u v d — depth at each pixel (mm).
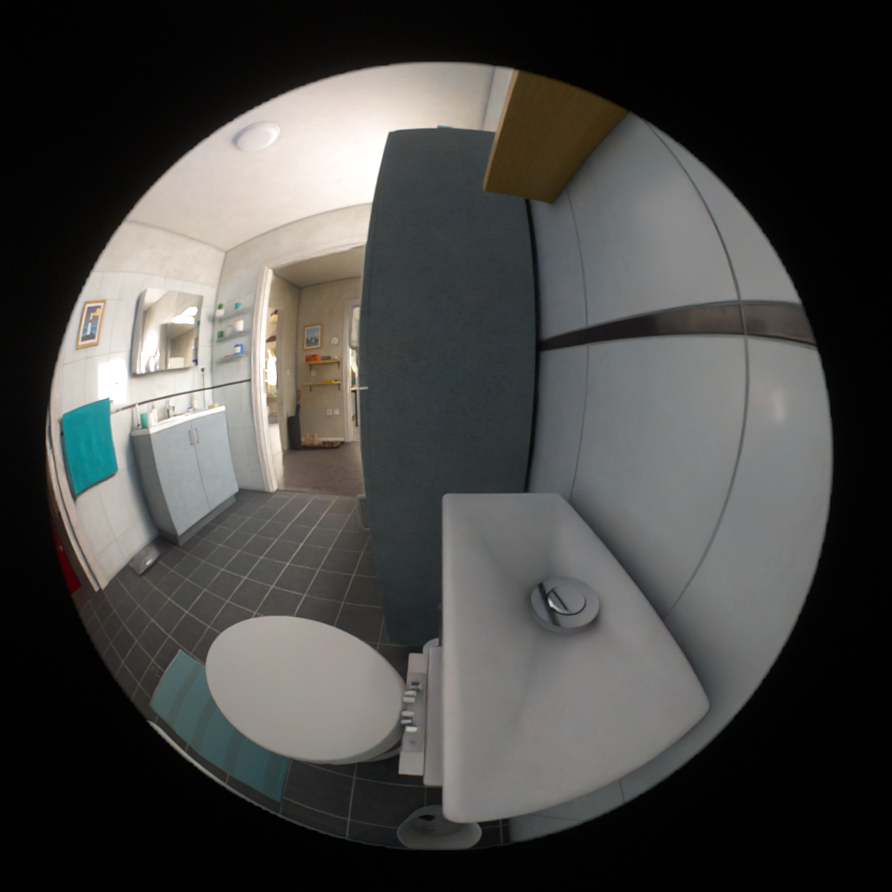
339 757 158
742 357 66
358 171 845
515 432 517
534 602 159
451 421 512
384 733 227
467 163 311
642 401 198
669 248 97
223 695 181
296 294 2951
